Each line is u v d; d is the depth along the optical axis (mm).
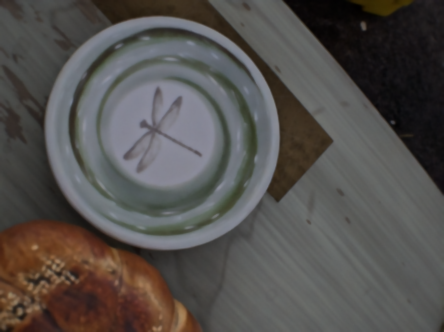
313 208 212
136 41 178
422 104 1203
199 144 190
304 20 1114
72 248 148
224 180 189
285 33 219
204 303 191
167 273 188
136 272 156
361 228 219
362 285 216
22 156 175
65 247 146
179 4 204
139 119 183
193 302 189
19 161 174
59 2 187
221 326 192
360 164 224
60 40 185
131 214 173
